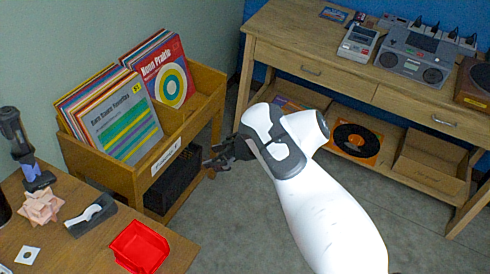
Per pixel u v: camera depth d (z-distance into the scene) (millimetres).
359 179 2503
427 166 2184
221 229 2128
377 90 1895
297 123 833
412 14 2166
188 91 1915
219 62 2620
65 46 1329
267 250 2073
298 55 1981
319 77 2002
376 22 2213
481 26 2045
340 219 504
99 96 1439
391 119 2622
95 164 1455
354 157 2353
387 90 1871
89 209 1205
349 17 2225
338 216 509
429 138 2389
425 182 2255
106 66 1561
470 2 2002
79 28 1353
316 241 502
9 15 1096
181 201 2040
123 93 1490
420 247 2203
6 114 1061
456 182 2159
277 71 2817
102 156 1396
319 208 533
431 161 2406
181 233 2084
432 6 2096
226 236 2102
